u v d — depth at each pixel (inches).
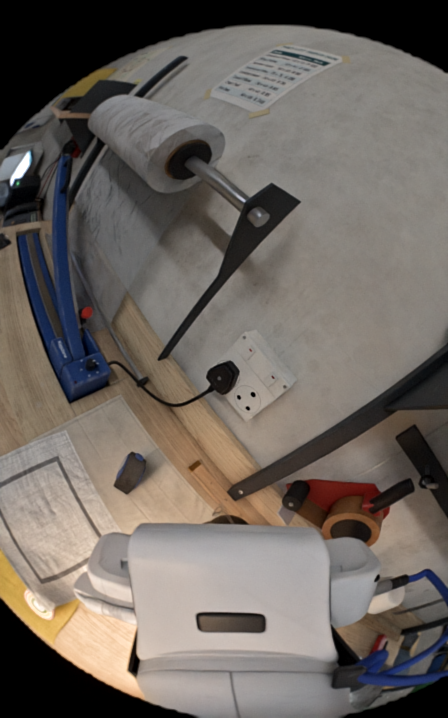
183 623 2.27
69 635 5.96
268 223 15.47
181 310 23.33
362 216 15.36
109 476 17.43
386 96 10.29
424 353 16.37
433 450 17.72
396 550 21.44
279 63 11.38
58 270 17.45
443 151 10.83
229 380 19.99
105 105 11.53
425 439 17.81
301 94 12.83
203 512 21.11
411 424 18.02
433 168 11.86
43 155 30.59
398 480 19.55
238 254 16.71
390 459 19.40
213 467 24.74
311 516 18.67
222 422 23.84
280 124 14.74
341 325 18.27
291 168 15.95
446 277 14.29
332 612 4.74
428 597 21.47
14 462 11.90
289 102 13.55
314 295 18.41
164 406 24.99
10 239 18.33
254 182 17.35
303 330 19.47
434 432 17.38
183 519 19.50
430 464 16.22
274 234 18.16
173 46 10.68
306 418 21.37
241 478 24.20
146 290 24.48
